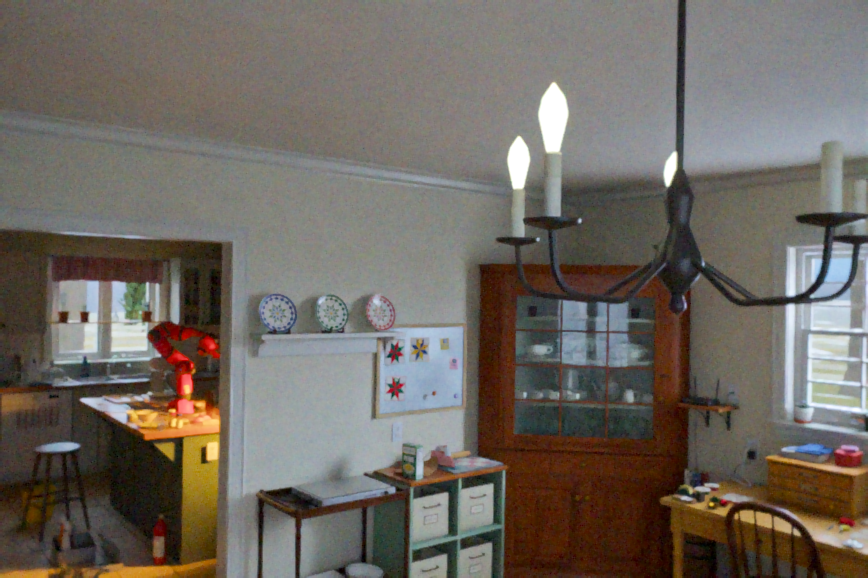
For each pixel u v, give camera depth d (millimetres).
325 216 4164
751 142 3512
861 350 4000
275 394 3984
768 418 4302
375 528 4332
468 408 4840
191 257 8403
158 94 2833
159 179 3592
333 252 4199
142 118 3236
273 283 3970
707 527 3804
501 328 4731
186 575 4740
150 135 3510
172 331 5353
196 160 3704
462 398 4782
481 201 4895
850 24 1995
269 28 2102
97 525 5712
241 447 3852
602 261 5294
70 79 2651
